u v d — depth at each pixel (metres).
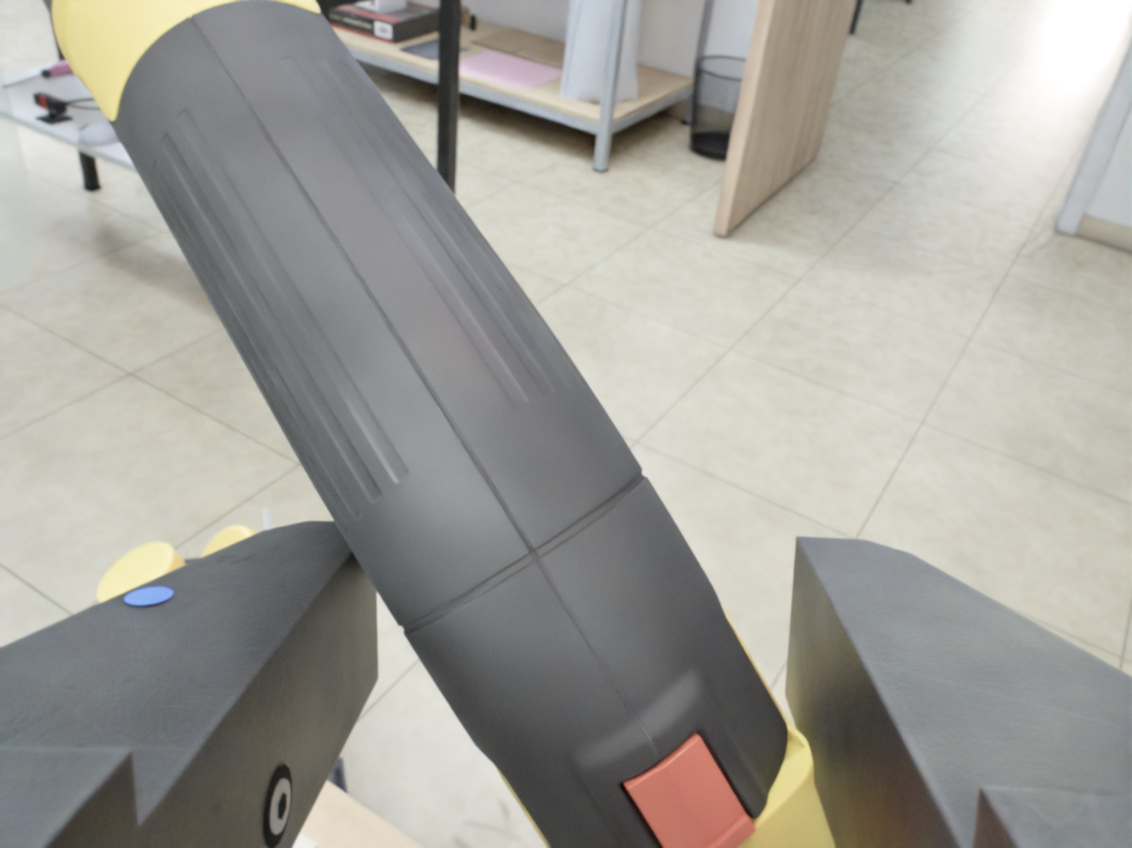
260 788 0.098
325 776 0.120
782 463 1.893
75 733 0.085
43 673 0.096
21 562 1.487
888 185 3.188
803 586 0.133
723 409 2.024
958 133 3.720
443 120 1.827
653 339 2.227
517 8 3.674
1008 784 0.080
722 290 2.460
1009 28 5.356
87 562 1.501
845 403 2.091
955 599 0.119
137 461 1.703
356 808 0.414
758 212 2.892
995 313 2.513
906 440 2.001
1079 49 5.111
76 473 1.662
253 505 1.643
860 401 2.103
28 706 0.089
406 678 1.385
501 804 1.241
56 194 2.512
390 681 1.378
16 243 2.284
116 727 0.086
